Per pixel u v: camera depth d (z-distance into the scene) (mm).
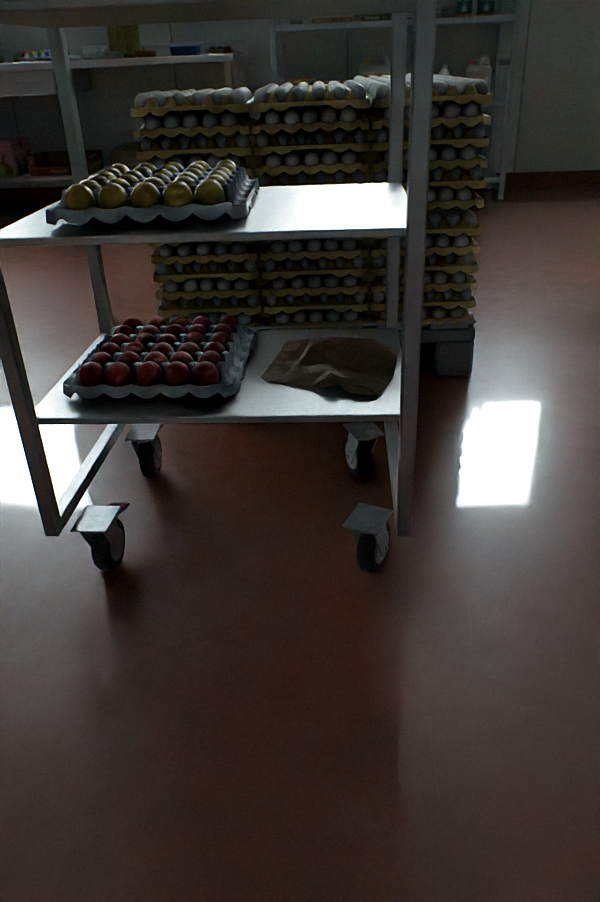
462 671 1085
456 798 900
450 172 1835
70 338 2509
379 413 1105
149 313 2732
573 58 4608
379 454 1691
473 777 925
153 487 1595
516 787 910
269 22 4600
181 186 1015
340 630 1173
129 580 1308
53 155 4818
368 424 1548
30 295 3015
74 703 1058
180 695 1064
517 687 1054
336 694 1055
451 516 1452
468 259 1948
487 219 4063
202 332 1326
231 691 1067
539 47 4589
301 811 892
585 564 1301
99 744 992
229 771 946
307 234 975
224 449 1741
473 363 2170
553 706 1021
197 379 1158
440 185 1824
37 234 1015
